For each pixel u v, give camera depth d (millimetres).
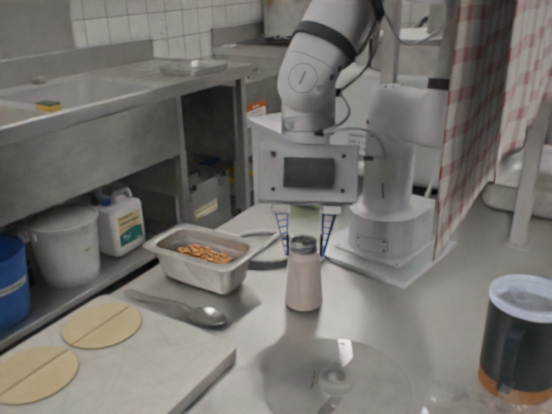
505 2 584
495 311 618
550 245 991
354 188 773
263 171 768
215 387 670
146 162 2363
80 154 2058
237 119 3002
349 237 967
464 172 577
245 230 1074
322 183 759
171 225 2843
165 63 3050
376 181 900
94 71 2864
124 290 880
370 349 721
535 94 621
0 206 1822
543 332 590
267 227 1084
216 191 3075
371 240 919
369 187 915
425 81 1134
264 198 770
